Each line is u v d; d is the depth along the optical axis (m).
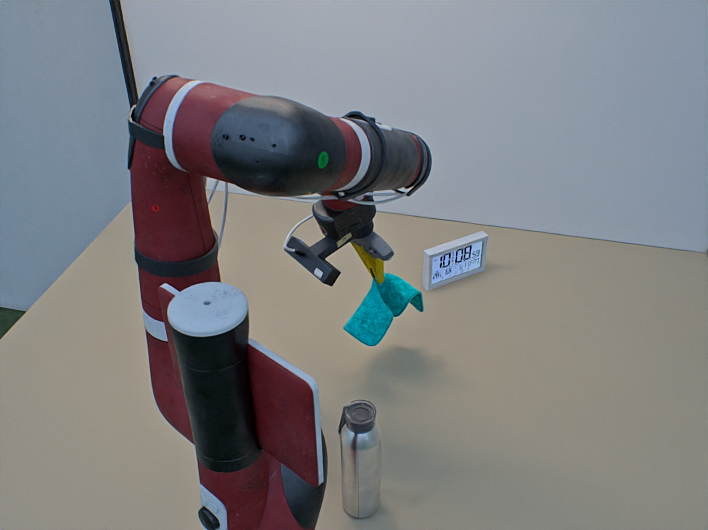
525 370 1.595
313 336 1.689
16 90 2.324
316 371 1.601
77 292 1.827
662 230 1.917
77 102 2.293
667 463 1.397
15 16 2.176
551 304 1.767
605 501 1.333
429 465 1.400
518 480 1.371
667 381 1.564
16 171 2.513
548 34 1.713
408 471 1.390
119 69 2.189
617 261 1.898
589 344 1.656
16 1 2.147
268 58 1.920
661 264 1.886
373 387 1.561
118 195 2.461
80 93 2.271
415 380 1.576
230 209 2.117
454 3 1.726
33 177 2.509
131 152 0.884
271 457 0.960
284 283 1.844
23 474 1.396
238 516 0.932
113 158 2.380
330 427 1.477
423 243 1.972
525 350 1.644
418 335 1.687
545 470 1.388
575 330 1.693
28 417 1.508
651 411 1.499
